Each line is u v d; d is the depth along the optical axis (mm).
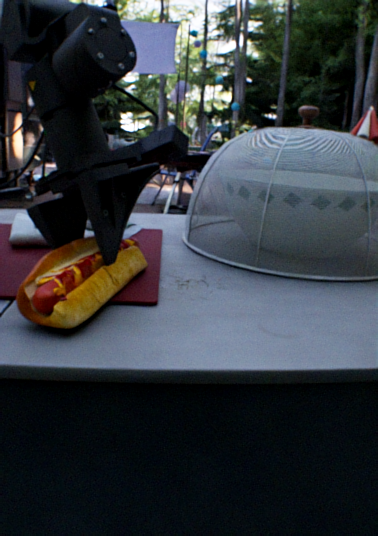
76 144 382
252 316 356
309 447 314
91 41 321
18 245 500
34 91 380
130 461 306
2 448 298
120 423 295
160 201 5948
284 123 22720
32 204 5347
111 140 6331
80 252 385
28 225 551
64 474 309
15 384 279
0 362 262
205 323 338
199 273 460
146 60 6565
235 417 298
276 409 299
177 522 330
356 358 291
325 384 294
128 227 619
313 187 449
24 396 283
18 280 396
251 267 475
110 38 336
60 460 304
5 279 397
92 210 357
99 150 392
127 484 313
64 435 296
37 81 374
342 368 278
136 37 5771
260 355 291
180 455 307
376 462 325
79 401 287
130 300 365
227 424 300
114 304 365
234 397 293
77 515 322
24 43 360
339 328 339
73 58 330
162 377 270
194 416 296
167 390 287
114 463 307
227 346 302
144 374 268
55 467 306
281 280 451
